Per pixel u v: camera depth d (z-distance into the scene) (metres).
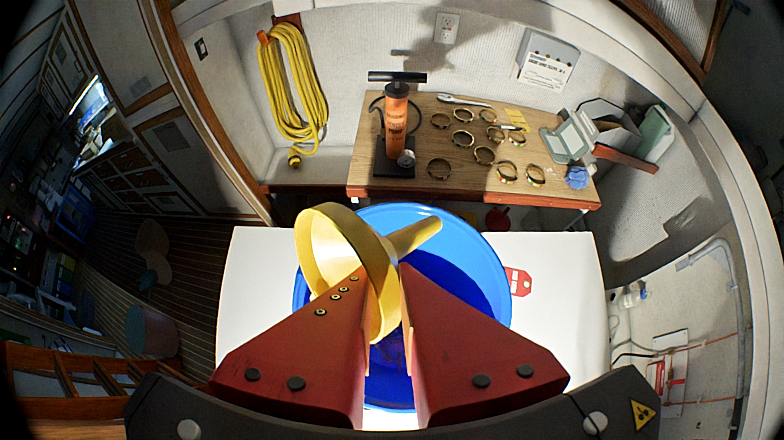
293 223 1.395
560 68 0.613
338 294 0.094
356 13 0.558
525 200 0.654
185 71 0.376
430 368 0.053
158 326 0.807
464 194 0.639
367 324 0.087
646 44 0.164
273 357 0.050
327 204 0.136
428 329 0.071
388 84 0.486
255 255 0.562
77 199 0.989
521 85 0.772
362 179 0.642
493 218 1.012
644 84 0.235
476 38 0.628
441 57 0.709
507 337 0.063
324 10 0.534
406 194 0.646
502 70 0.728
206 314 1.079
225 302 0.496
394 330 0.492
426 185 0.642
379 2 0.221
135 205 1.121
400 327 0.502
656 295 0.595
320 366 0.050
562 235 0.629
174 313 1.032
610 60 0.229
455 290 0.447
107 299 0.877
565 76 0.636
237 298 0.505
